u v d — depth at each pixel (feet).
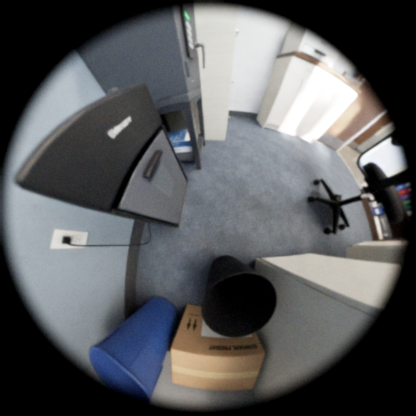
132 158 0.507
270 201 1.753
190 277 1.389
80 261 0.505
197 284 1.335
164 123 1.793
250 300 0.772
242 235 1.580
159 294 1.275
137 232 1.587
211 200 1.868
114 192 0.416
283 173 1.987
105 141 0.286
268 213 1.669
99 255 0.767
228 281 1.302
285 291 0.576
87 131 0.183
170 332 0.686
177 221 1.575
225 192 1.906
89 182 0.260
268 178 1.957
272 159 2.183
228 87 1.090
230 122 3.130
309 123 1.830
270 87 1.611
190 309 1.071
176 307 1.173
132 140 0.460
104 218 0.901
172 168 1.189
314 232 1.380
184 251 1.564
